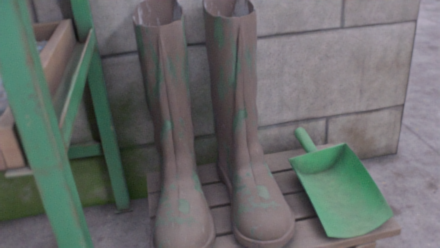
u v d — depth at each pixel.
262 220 0.679
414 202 0.901
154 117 0.734
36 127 0.363
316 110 0.959
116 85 0.834
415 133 1.158
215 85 0.746
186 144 0.743
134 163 0.924
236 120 0.741
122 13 0.771
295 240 0.705
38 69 0.352
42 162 0.380
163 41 0.653
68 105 0.452
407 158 1.052
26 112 0.355
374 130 1.020
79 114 0.846
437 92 1.384
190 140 0.769
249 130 0.746
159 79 0.680
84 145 0.856
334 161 0.861
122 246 0.839
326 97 0.948
